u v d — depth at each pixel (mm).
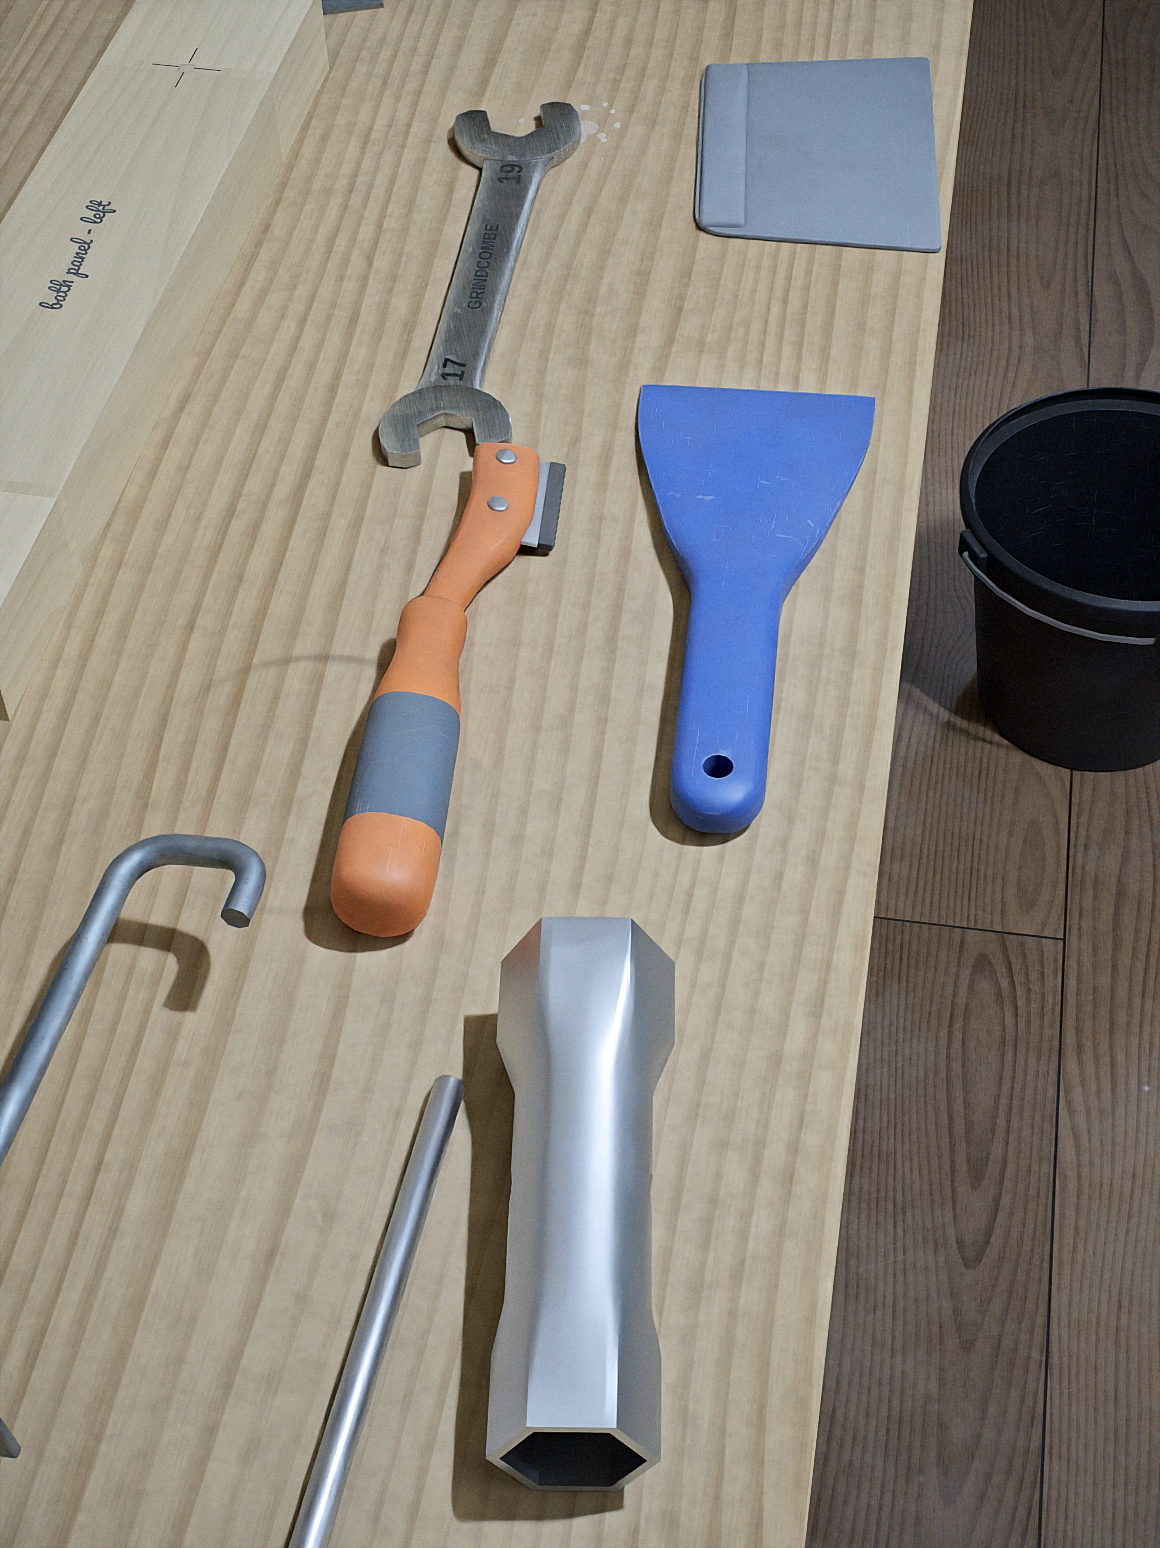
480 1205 571
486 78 892
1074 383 2036
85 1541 517
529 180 838
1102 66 2356
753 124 865
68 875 641
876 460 745
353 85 890
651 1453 506
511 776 661
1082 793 1731
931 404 2022
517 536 711
